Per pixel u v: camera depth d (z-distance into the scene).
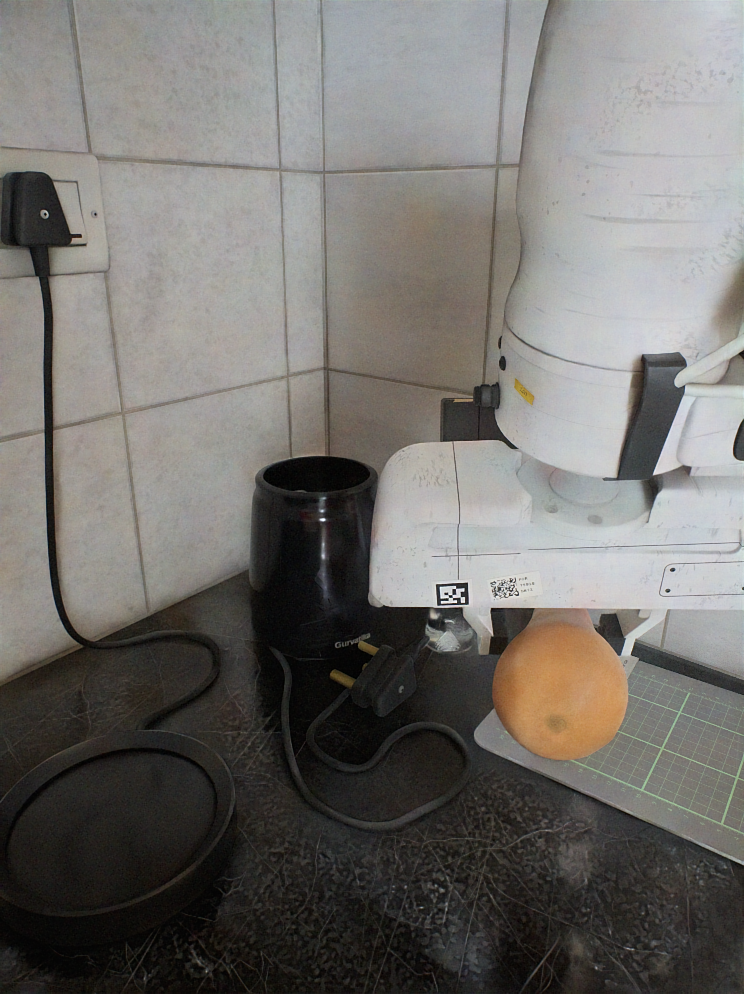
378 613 0.632
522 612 0.706
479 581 0.349
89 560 0.632
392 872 0.427
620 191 0.218
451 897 0.412
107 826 0.435
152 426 0.650
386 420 0.773
